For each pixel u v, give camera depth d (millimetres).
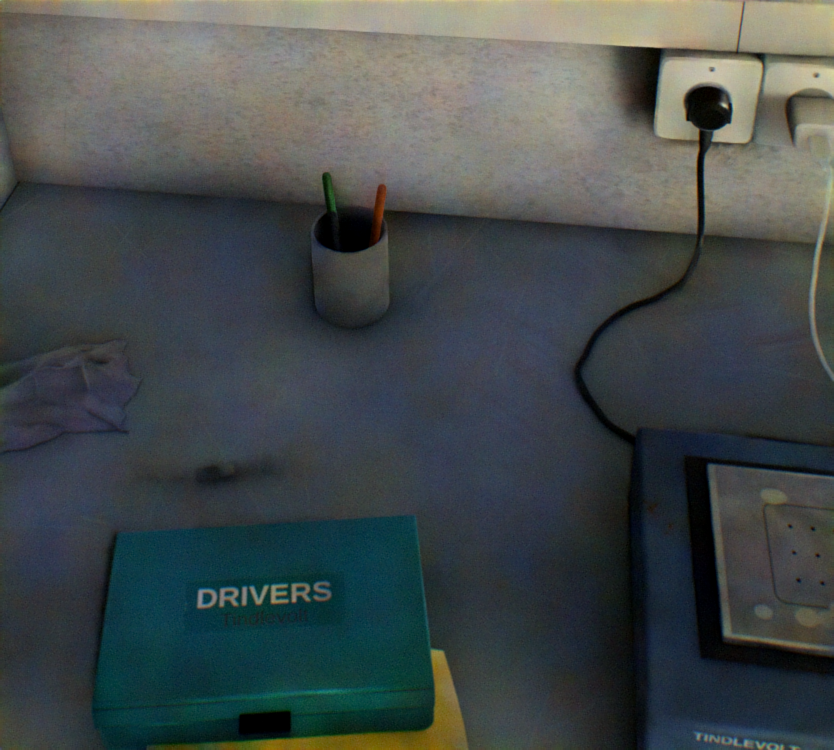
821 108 1035
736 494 830
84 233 1230
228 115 1223
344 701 766
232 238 1215
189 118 1233
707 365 1049
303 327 1105
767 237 1187
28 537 926
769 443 878
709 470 848
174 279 1166
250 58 1185
